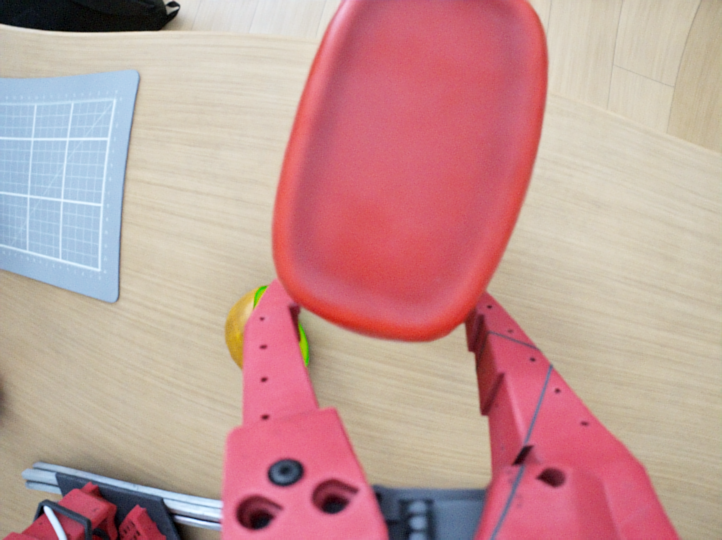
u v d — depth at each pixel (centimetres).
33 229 27.8
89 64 25.0
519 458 6.5
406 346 24.6
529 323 23.2
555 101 21.0
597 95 84.3
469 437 24.9
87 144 25.7
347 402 25.7
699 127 80.5
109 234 26.4
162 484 29.8
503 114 6.7
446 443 25.2
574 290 22.5
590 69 83.5
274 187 24.3
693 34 77.4
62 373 29.8
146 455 29.5
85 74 25.2
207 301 26.1
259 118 23.8
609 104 84.1
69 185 26.5
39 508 22.0
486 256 7.0
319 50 7.0
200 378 27.2
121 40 24.4
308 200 7.5
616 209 21.4
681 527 23.5
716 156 19.6
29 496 34.1
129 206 26.1
